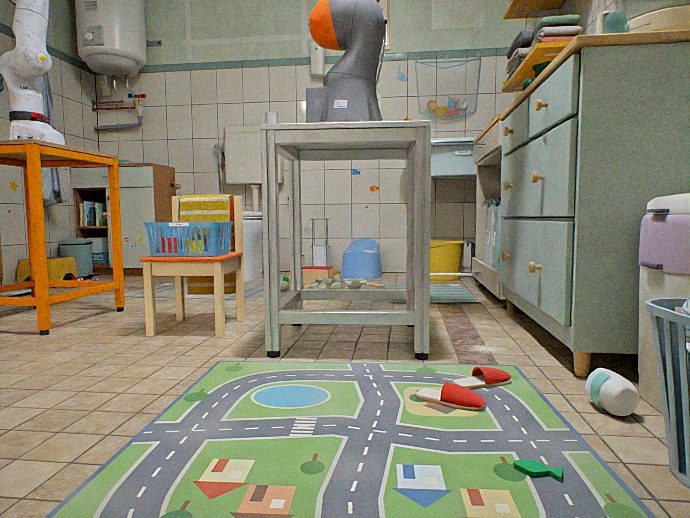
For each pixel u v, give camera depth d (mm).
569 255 1195
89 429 932
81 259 3191
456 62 3309
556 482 727
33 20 1828
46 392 1132
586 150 1145
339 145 1646
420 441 863
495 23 3255
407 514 652
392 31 3344
